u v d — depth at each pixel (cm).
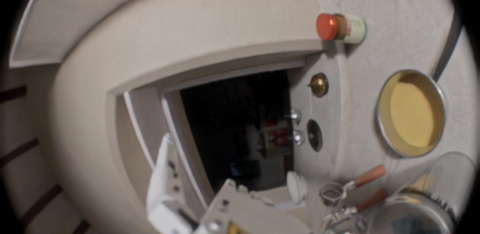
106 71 33.3
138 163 57.0
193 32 31.7
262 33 32.0
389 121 19.1
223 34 32.1
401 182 16.8
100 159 43.7
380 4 13.7
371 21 18.8
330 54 35.0
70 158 45.2
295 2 28.9
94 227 75.5
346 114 36.8
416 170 12.9
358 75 30.4
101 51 31.0
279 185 517.6
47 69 28.6
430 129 9.1
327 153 48.5
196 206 68.0
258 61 52.7
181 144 64.8
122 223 60.0
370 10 17.3
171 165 9.5
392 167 20.5
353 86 33.7
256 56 37.7
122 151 47.2
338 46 31.0
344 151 42.5
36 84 29.5
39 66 26.4
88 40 28.9
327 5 27.0
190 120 461.3
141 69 34.0
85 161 44.7
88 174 47.5
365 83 28.3
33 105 33.6
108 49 31.1
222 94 437.7
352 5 21.9
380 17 15.6
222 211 6.2
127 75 34.2
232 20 30.9
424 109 10.3
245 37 32.4
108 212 57.5
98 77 33.7
